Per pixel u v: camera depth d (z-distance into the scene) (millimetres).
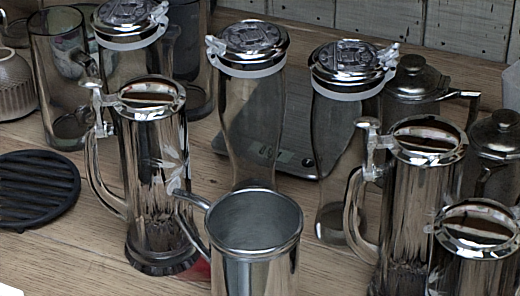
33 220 1379
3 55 1546
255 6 1578
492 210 969
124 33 1248
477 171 1203
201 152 1468
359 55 1150
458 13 1411
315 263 1287
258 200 1174
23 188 1432
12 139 1542
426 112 1283
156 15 1259
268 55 1178
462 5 1400
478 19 1401
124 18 1262
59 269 1334
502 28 1391
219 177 1425
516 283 1129
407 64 1269
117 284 1303
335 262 1285
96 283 1308
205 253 1219
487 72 1419
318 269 1280
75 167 1448
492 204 976
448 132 1057
